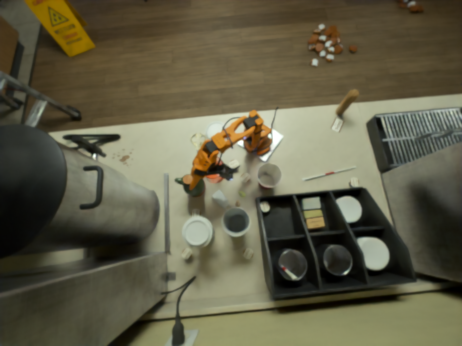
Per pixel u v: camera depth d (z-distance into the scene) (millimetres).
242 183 848
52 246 418
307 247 646
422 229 665
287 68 2048
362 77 2013
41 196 360
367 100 1950
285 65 2057
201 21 2212
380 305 610
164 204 814
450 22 2172
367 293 654
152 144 895
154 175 862
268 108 1941
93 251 791
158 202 821
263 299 680
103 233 531
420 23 2170
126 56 2113
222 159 874
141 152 887
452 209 564
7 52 1950
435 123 829
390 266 659
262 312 651
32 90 1577
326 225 796
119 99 1989
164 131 910
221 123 906
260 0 2275
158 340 532
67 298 326
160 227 810
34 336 268
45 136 393
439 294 643
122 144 898
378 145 833
